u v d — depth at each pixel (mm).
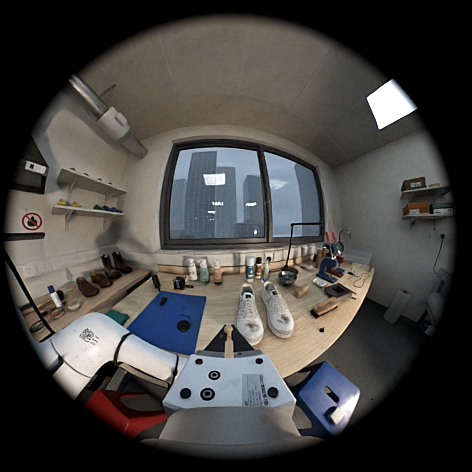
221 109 365
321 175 778
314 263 702
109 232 463
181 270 654
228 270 696
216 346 54
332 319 134
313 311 208
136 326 130
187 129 532
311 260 795
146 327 148
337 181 824
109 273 303
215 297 420
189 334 183
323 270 444
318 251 562
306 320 191
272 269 737
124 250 592
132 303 224
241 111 389
